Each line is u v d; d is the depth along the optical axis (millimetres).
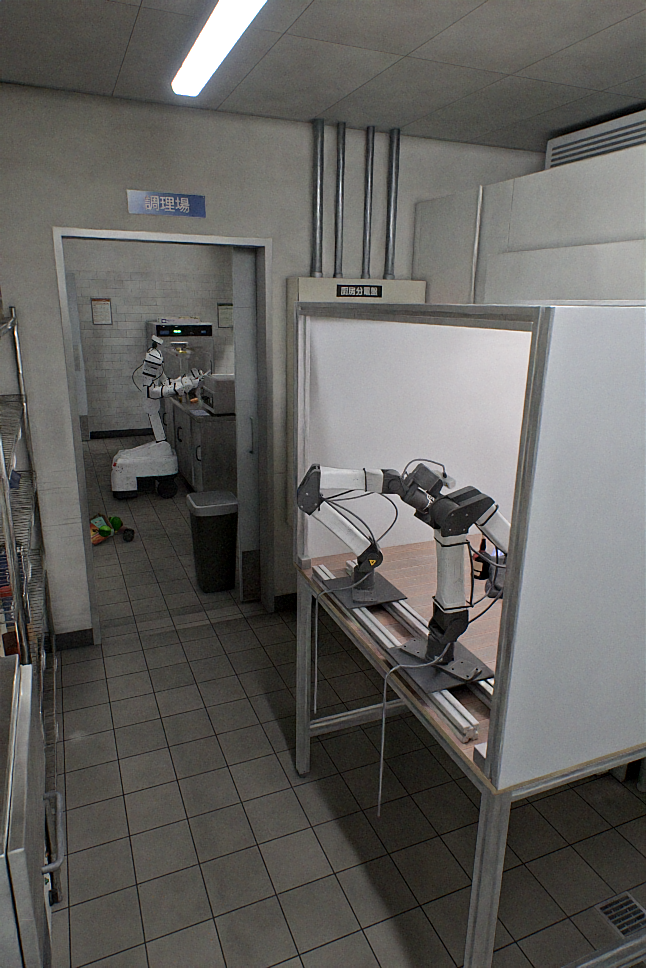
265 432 3411
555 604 1101
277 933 1832
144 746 2583
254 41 2092
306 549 2165
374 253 3349
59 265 2789
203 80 2285
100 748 2569
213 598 3865
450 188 3418
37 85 2566
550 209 2476
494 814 1219
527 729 1163
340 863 2061
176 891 1956
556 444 1001
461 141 3343
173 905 1912
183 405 5696
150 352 5437
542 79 2409
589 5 1813
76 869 2027
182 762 2497
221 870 2030
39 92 2595
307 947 1794
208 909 1901
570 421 999
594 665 1186
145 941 1805
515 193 2648
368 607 1876
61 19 1954
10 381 2841
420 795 2348
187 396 6104
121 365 8066
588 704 1211
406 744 2616
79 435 3015
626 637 1199
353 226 3265
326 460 2145
